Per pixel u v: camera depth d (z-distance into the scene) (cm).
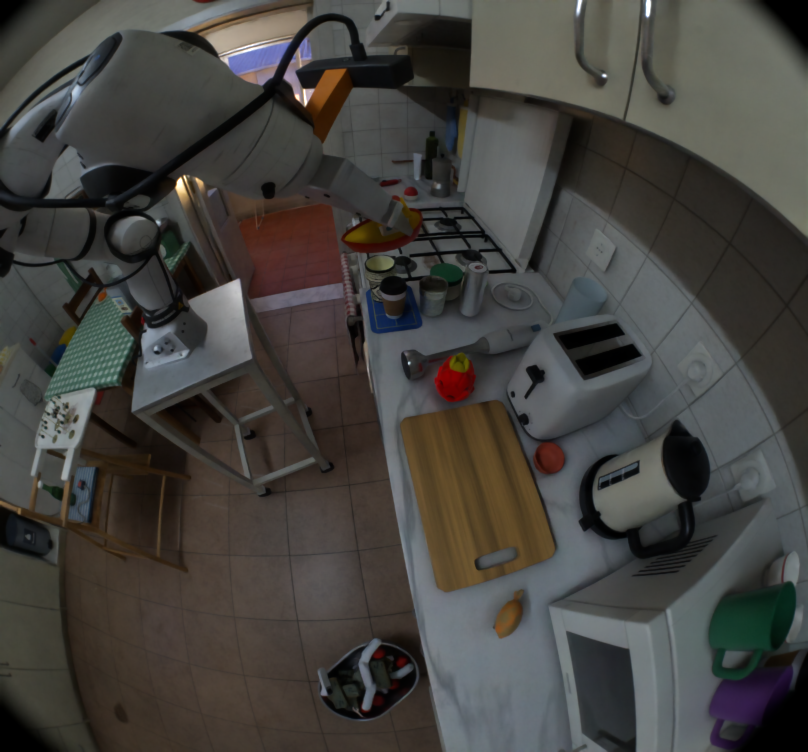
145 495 125.7
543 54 21.0
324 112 19.1
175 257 138.9
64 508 53.1
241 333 70.2
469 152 103.6
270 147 15.3
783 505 14.3
